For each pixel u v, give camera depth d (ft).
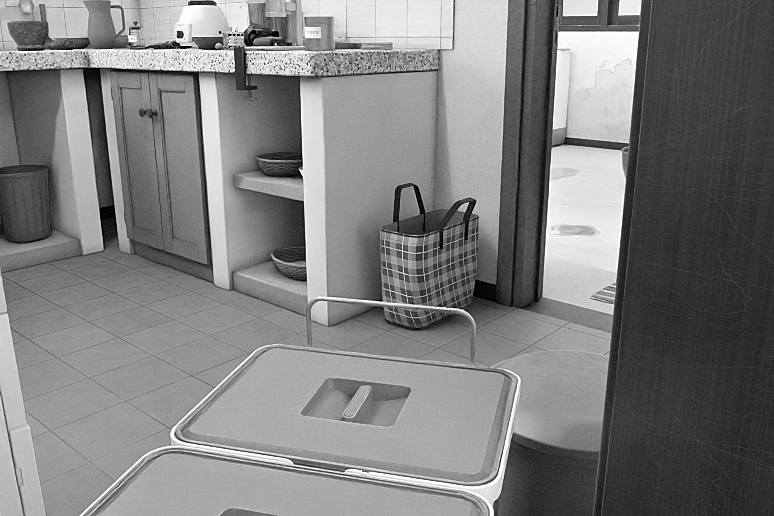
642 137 1.764
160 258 9.792
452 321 7.819
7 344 2.352
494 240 8.212
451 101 8.185
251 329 7.615
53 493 4.845
